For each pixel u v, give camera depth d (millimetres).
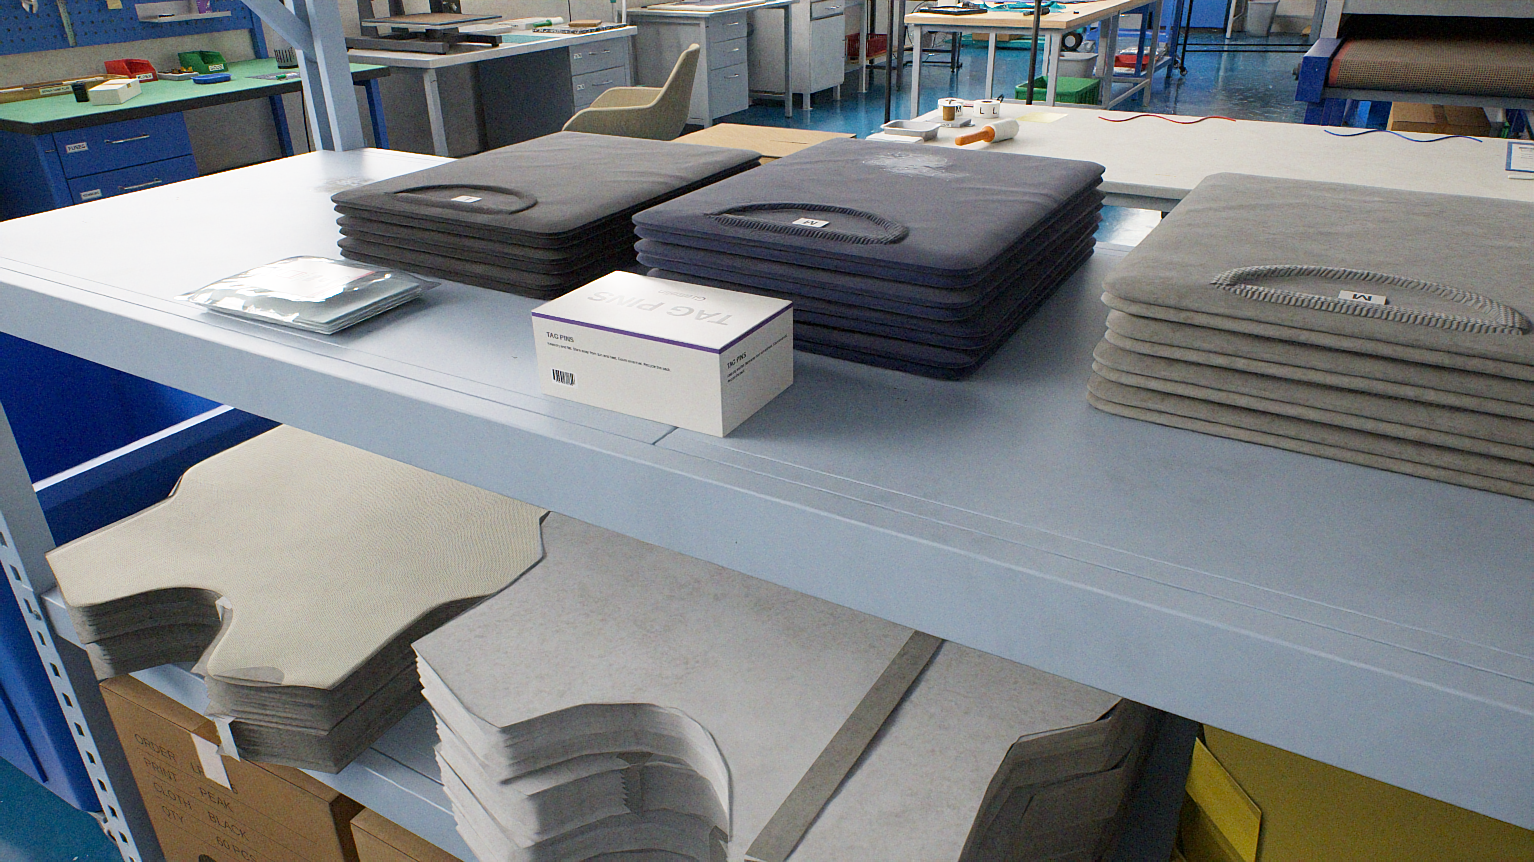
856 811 676
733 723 752
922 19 5675
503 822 796
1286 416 631
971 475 610
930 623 568
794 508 585
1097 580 513
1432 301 608
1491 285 624
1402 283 629
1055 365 754
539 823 778
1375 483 594
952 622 560
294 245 1067
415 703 1067
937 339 725
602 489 662
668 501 635
